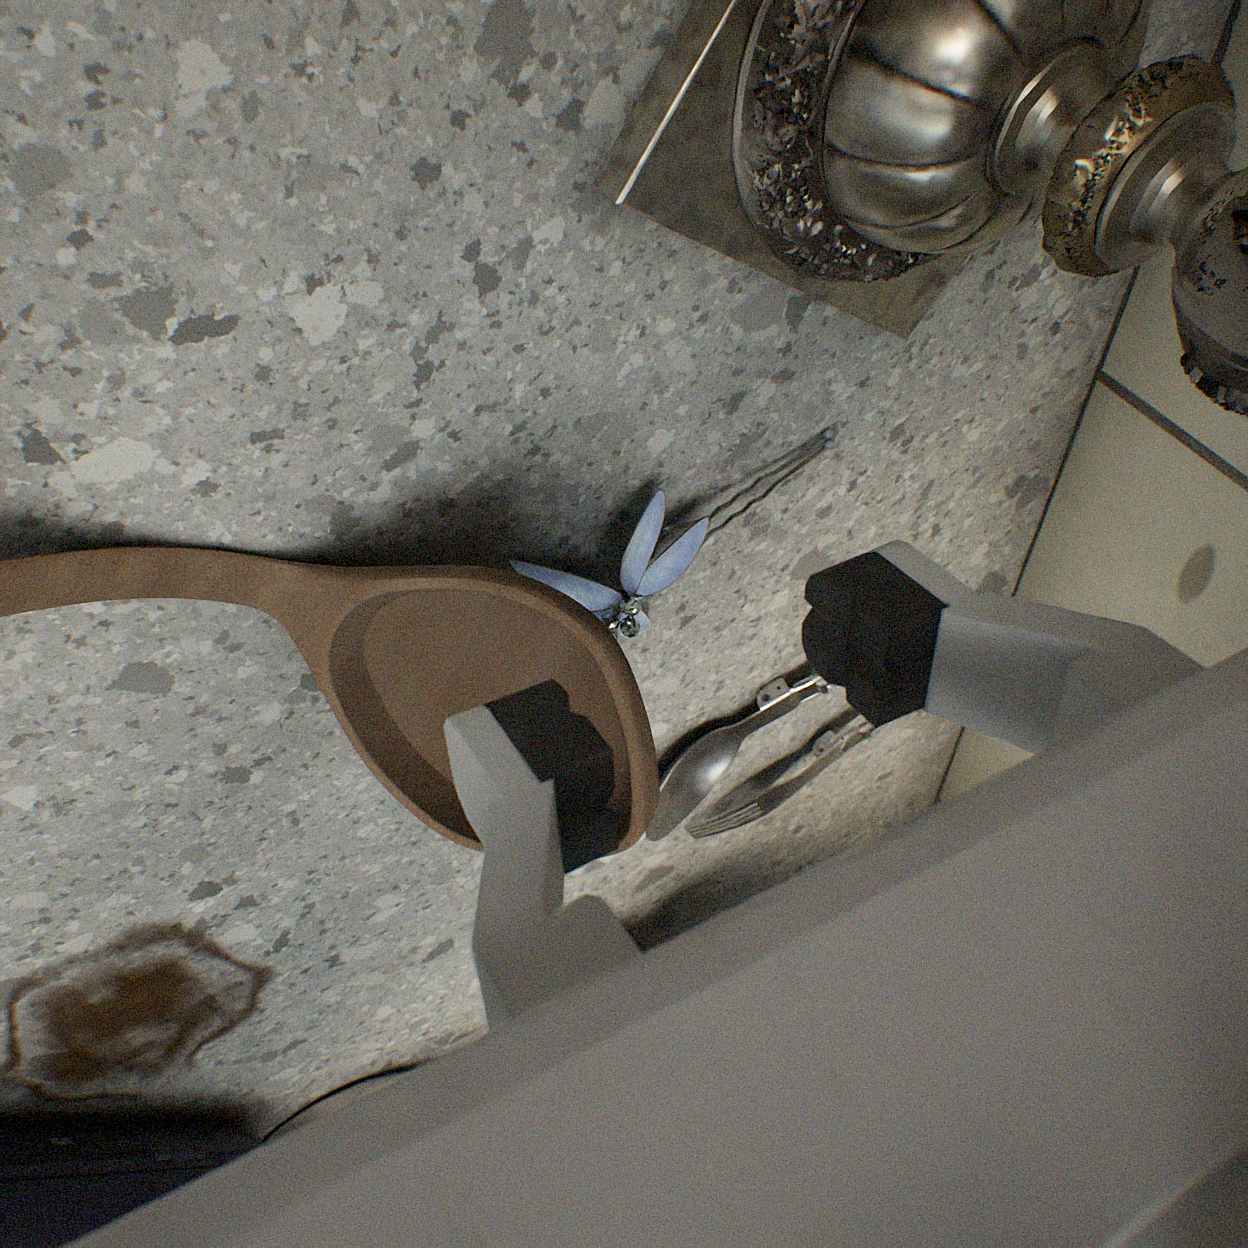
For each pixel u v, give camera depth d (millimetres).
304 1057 472
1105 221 220
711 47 231
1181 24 314
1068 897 103
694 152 246
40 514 238
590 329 280
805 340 324
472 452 288
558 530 326
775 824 559
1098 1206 83
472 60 219
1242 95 326
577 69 231
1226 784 113
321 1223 84
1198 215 207
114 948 353
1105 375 414
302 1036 458
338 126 214
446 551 308
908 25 224
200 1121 463
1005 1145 87
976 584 489
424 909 438
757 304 304
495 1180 86
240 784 331
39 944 334
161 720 297
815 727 505
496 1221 84
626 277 275
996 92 229
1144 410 404
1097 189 217
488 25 216
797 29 229
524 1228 83
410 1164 87
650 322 289
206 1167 432
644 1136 88
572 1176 86
